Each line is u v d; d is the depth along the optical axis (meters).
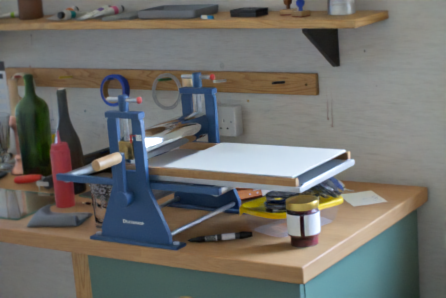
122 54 3.436
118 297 2.738
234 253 2.531
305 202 2.508
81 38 3.510
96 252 2.714
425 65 2.907
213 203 2.892
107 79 3.385
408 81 2.943
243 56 3.202
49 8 3.554
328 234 2.615
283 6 3.095
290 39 3.107
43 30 3.588
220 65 3.251
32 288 3.886
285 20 2.871
